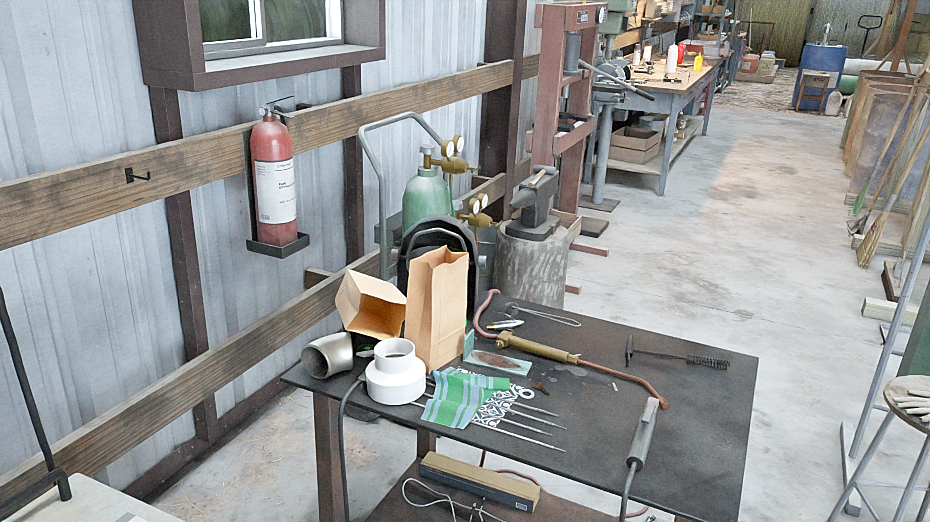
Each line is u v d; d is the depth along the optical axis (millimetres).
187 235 2145
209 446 2557
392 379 1462
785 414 2917
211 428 2435
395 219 2722
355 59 2571
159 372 2305
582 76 3791
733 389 1597
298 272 2851
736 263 4456
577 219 4251
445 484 2138
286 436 2632
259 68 2116
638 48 6599
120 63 1923
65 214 1626
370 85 3058
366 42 2718
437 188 2386
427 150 2364
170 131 2004
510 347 1721
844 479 2528
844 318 3787
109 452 1891
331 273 2862
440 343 1595
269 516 2251
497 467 2521
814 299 3998
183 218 2116
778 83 12607
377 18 2662
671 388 1589
